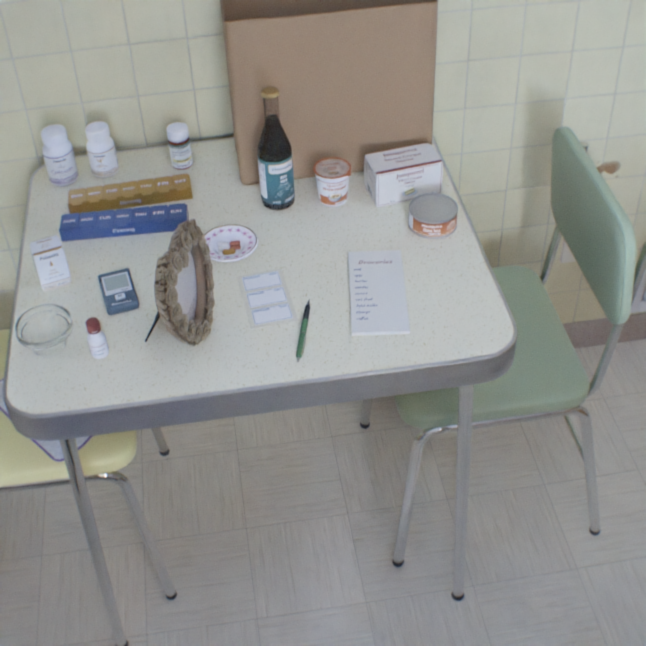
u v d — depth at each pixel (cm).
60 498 223.4
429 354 147.6
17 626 199.1
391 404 241.2
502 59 194.0
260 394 144.4
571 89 201.0
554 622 195.4
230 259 162.5
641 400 238.8
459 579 195.2
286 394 145.4
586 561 205.7
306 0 173.3
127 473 228.2
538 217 223.0
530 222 223.6
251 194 180.0
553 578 203.0
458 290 158.1
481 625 195.7
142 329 154.1
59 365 148.8
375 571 206.2
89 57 180.7
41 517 219.6
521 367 184.6
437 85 195.9
